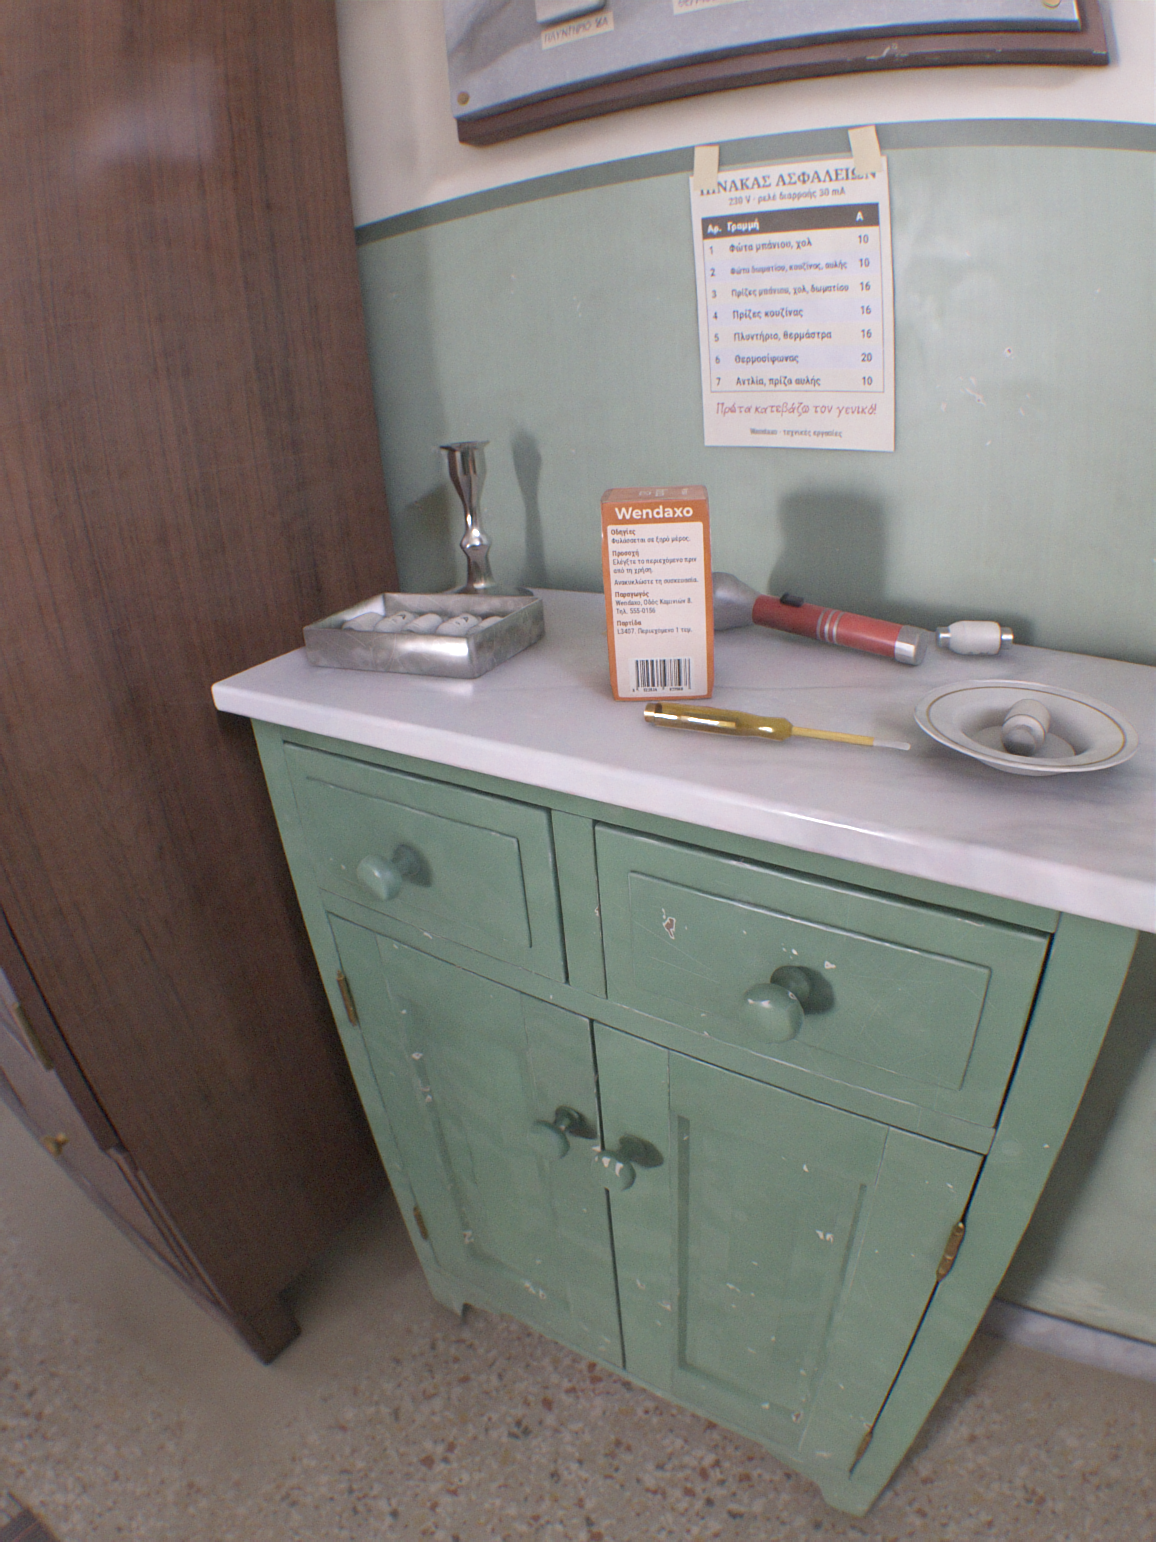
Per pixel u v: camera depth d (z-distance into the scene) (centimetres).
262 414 68.4
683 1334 69.2
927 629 60.2
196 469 64.6
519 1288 82.2
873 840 35.8
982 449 52.3
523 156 59.7
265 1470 77.2
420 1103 74.2
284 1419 83.5
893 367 53.0
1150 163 37.2
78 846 62.9
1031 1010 47.9
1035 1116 38.7
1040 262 44.5
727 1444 79.3
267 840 79.5
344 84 64.4
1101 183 39.7
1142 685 47.8
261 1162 85.5
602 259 60.8
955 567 57.0
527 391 70.0
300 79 59.8
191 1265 82.5
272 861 80.5
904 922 38.4
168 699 67.5
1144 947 59.7
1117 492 48.4
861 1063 43.3
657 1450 79.5
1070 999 35.2
